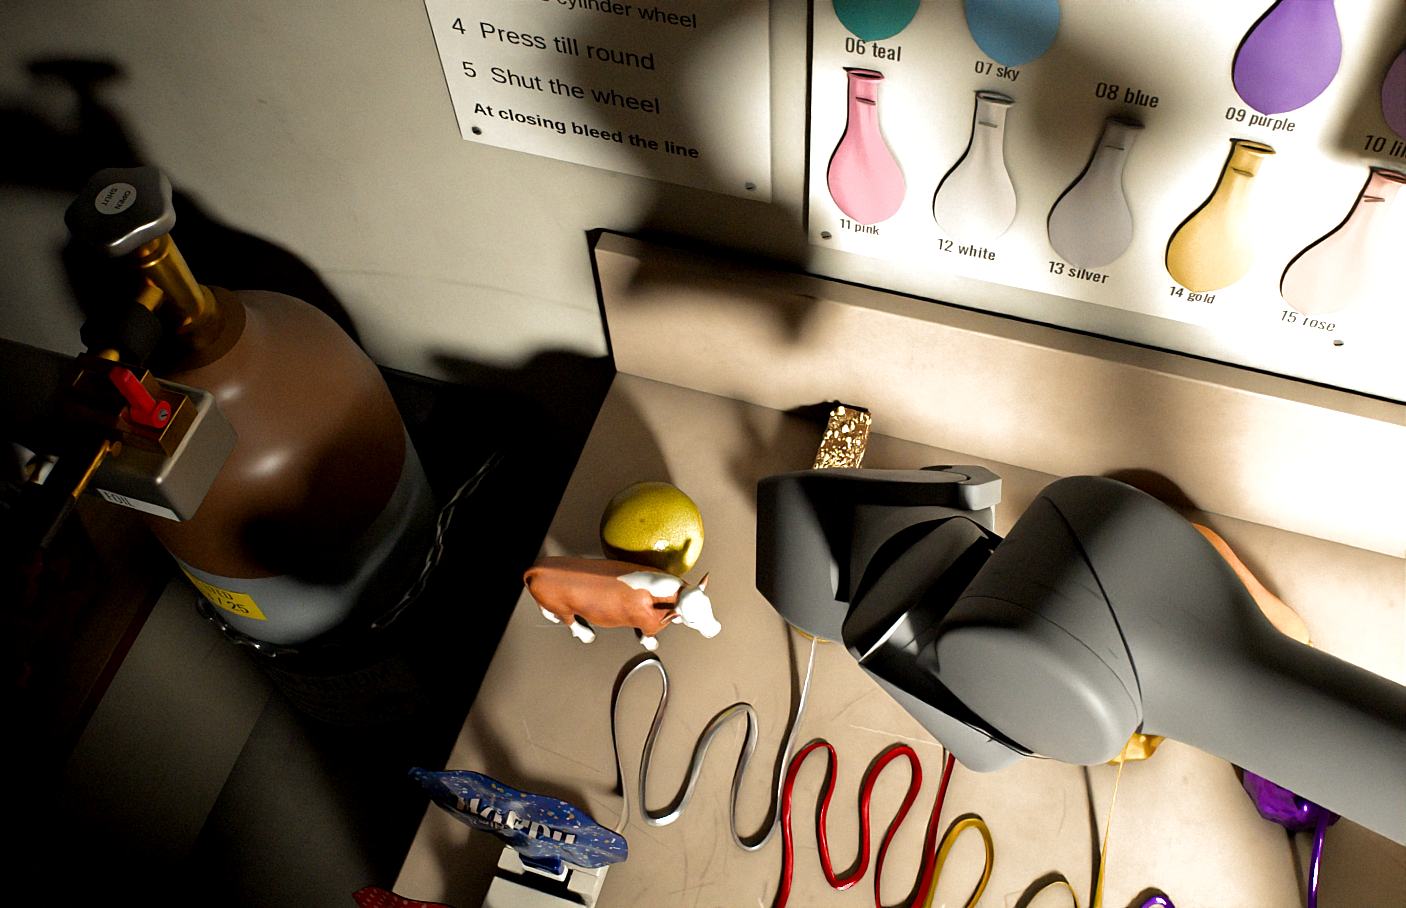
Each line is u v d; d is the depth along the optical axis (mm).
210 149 992
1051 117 709
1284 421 831
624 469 981
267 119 940
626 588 851
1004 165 743
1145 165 716
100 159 1050
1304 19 608
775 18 724
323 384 942
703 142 814
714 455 983
